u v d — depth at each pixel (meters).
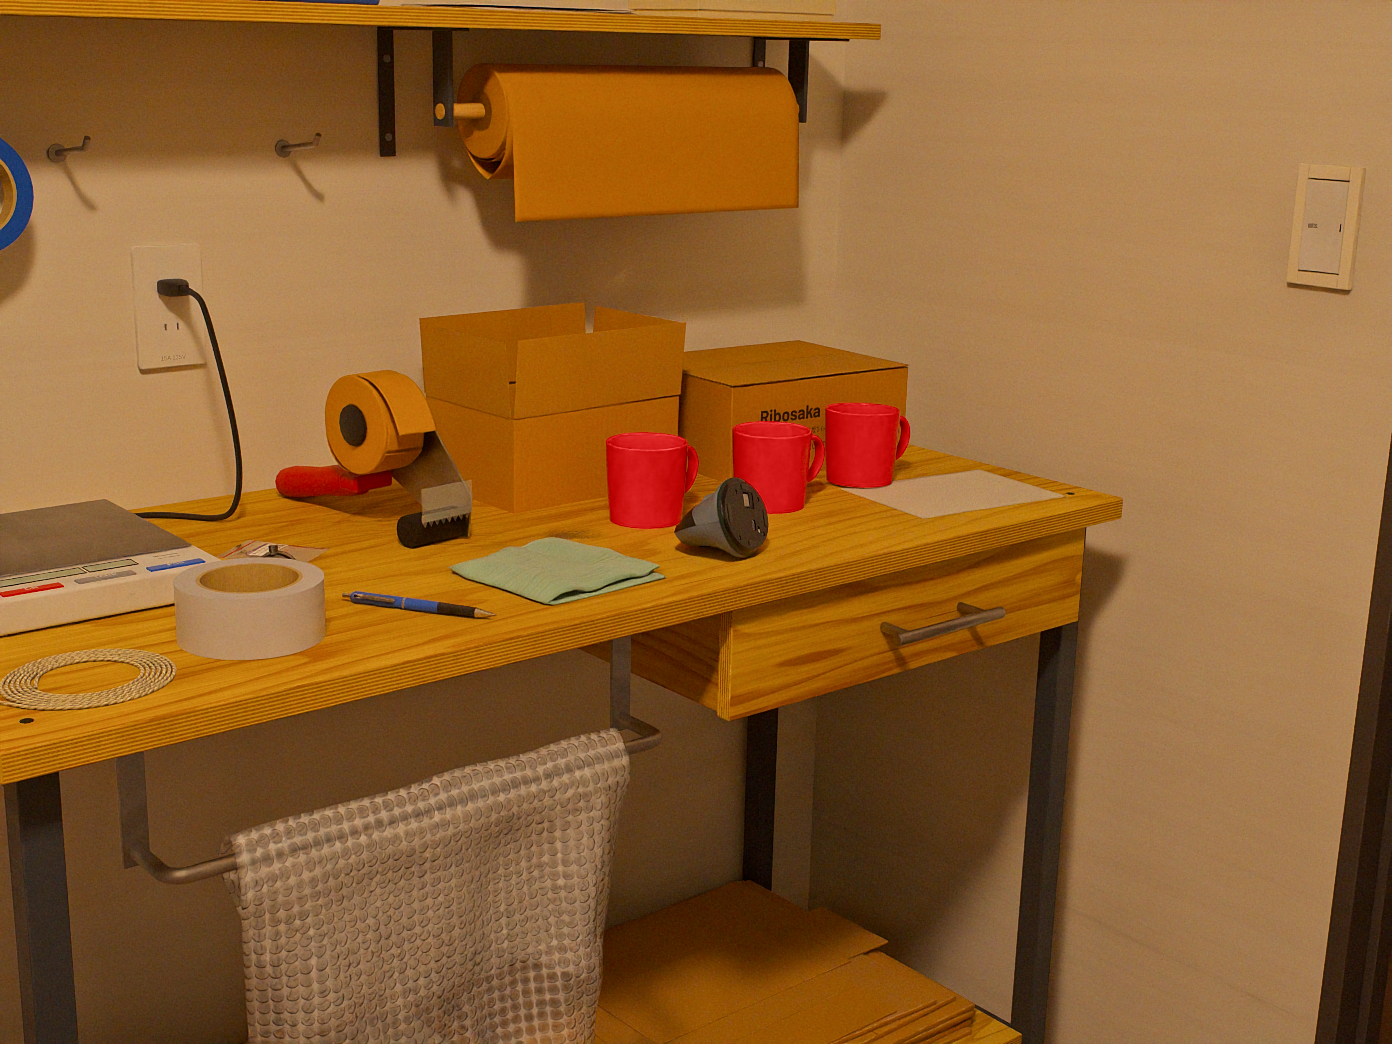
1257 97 1.827
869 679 1.734
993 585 1.827
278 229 1.817
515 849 2.196
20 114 1.630
